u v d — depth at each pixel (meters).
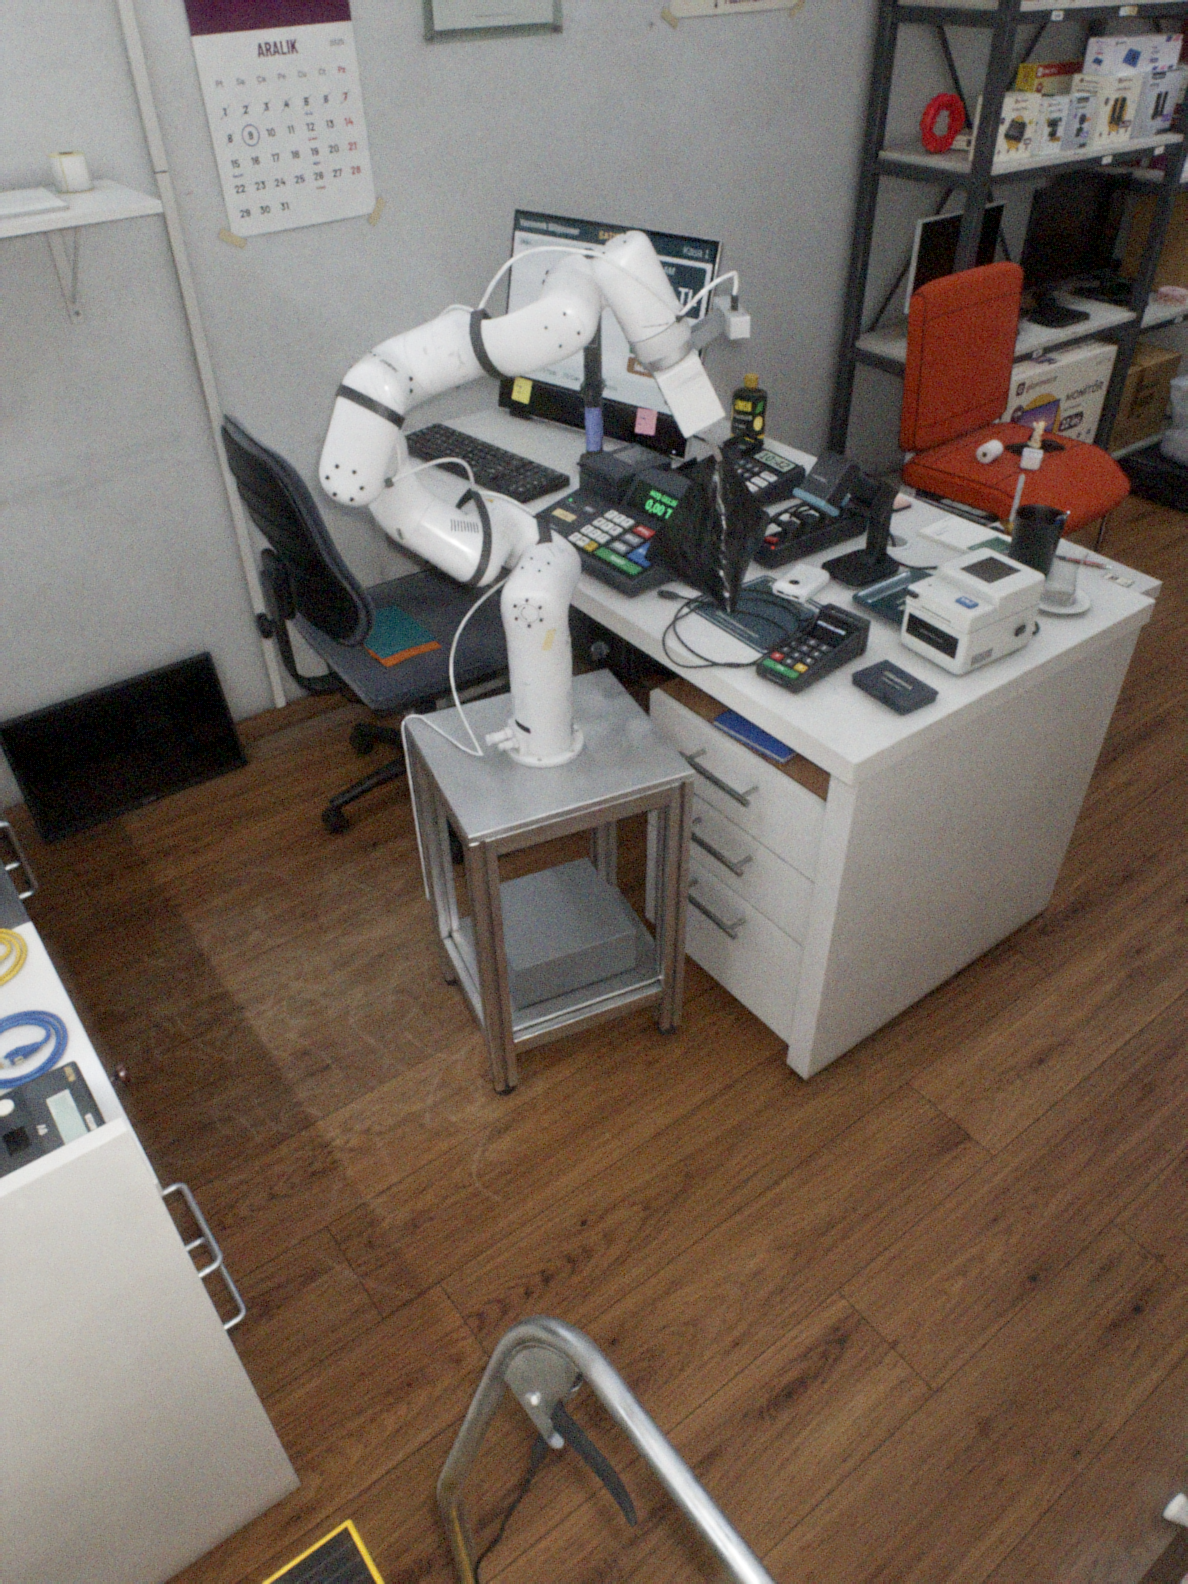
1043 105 2.906
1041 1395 1.556
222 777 2.719
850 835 1.614
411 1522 1.445
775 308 3.193
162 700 2.584
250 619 2.668
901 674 1.646
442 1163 1.869
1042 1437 1.512
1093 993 2.136
